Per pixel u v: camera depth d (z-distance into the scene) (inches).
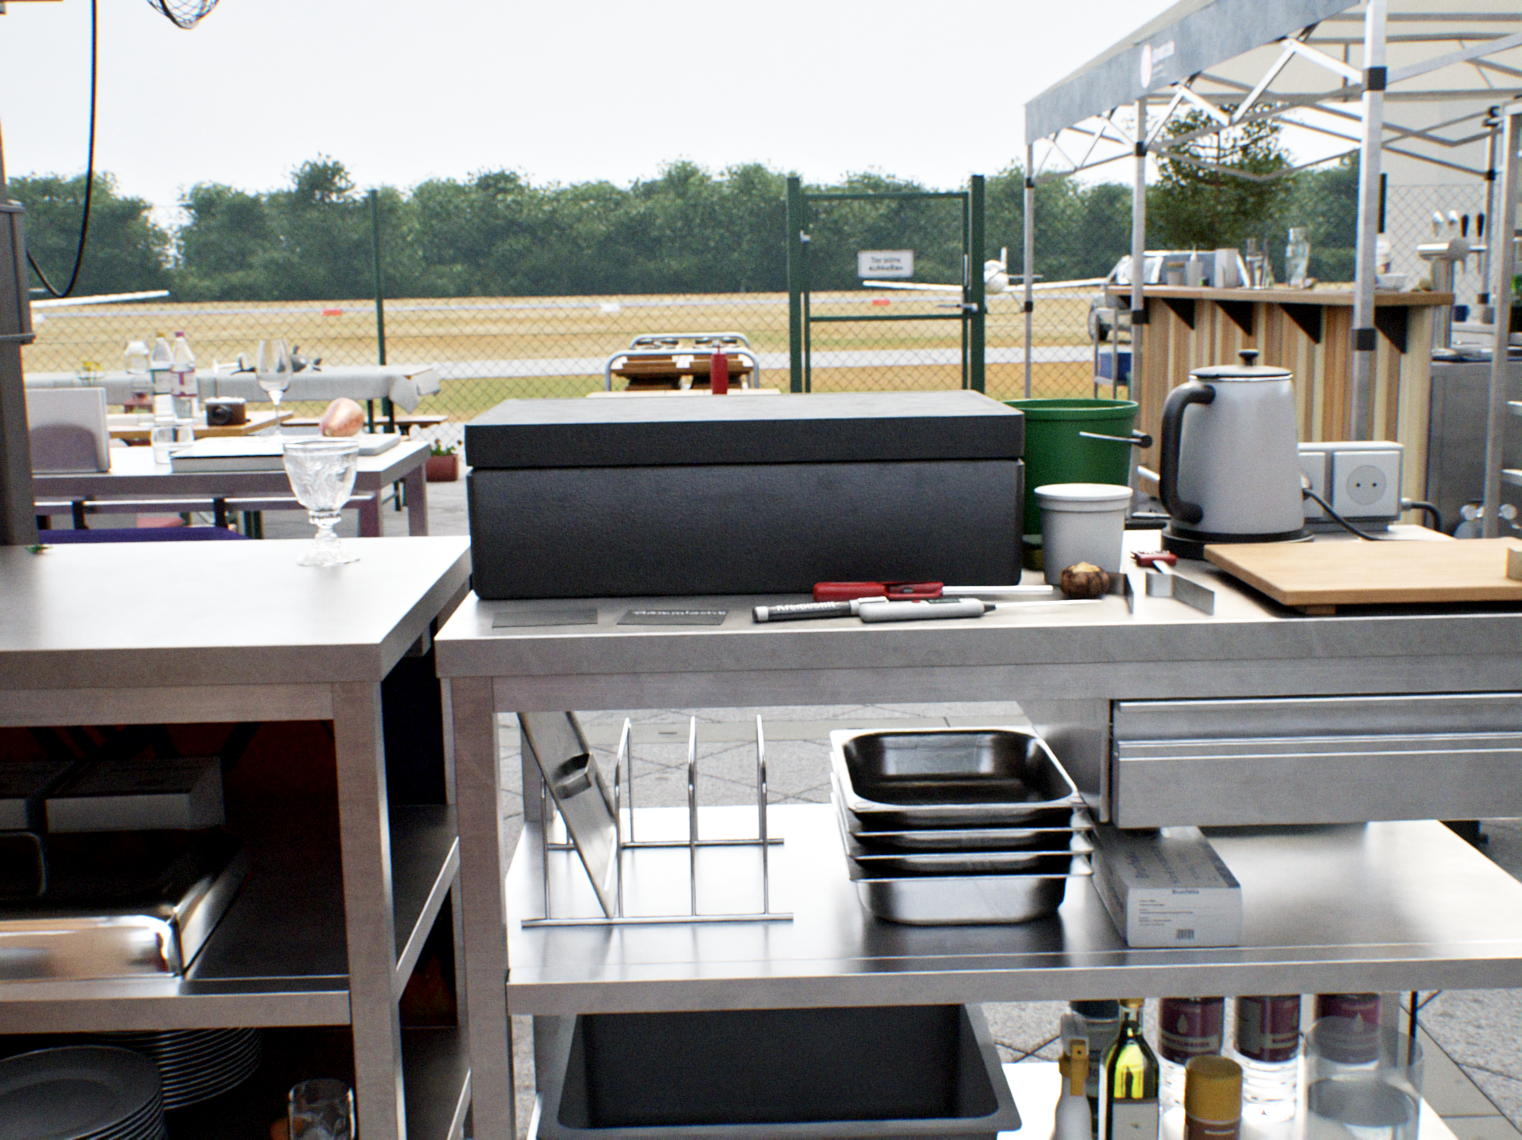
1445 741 68.11
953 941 72.50
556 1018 91.62
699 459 72.57
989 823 72.97
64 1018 68.32
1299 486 81.06
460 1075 88.97
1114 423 82.17
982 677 67.50
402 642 70.19
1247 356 81.40
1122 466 83.26
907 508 73.15
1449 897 76.55
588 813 79.54
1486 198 427.64
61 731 93.85
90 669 65.47
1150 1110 76.46
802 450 72.60
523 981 69.14
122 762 88.21
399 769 94.85
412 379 339.31
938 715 191.02
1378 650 67.08
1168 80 286.75
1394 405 228.94
